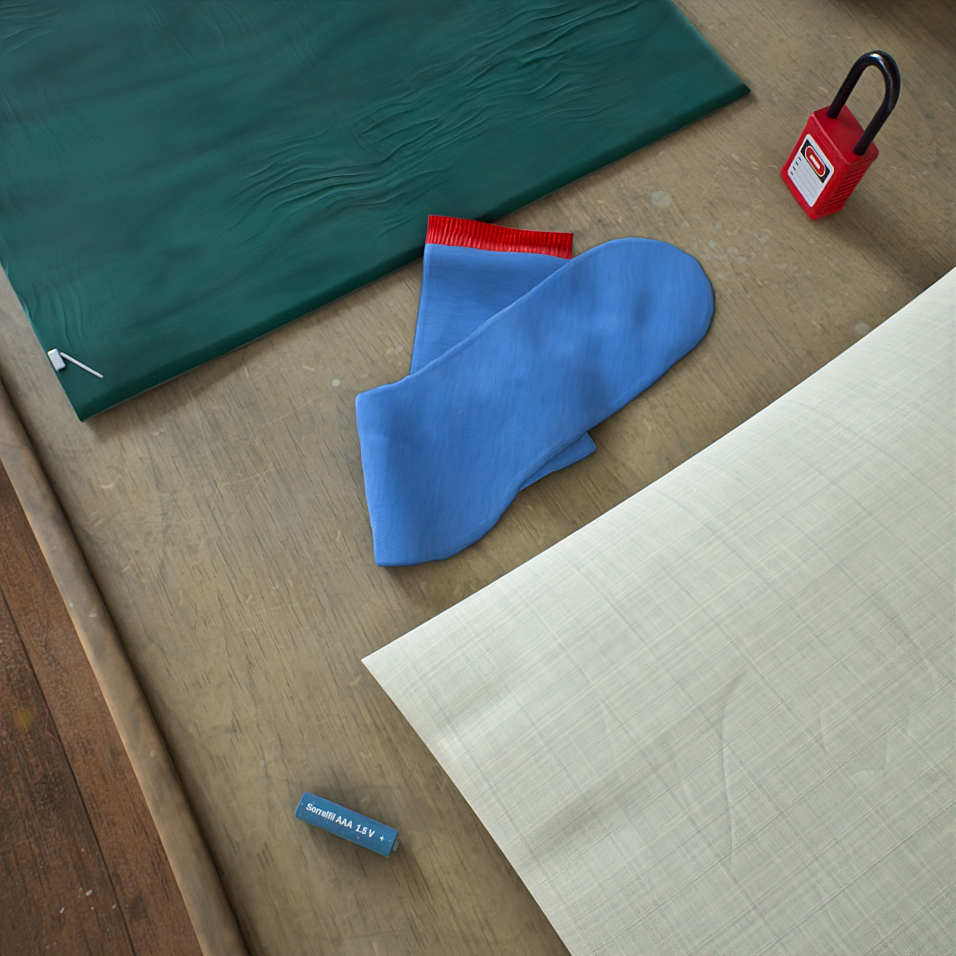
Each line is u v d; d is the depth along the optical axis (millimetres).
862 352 385
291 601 391
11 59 504
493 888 348
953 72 511
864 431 352
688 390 434
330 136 489
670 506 348
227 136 488
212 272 453
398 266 457
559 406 416
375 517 395
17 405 427
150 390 431
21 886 1068
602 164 484
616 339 440
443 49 514
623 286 452
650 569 329
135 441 420
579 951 300
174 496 410
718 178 484
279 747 367
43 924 1054
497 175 480
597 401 424
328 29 519
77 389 423
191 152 483
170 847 342
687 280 455
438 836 354
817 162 452
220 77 504
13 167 477
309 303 448
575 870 300
